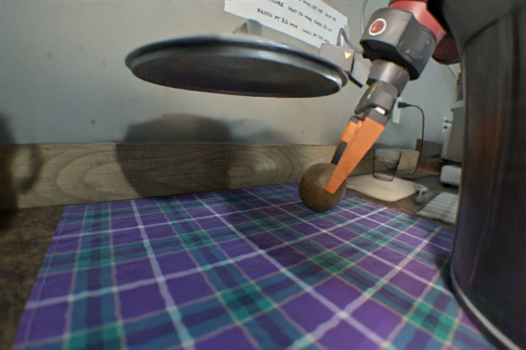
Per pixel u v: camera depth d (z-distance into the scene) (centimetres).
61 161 26.8
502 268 10.5
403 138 96.8
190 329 12.7
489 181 12.0
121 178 32.3
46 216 24.0
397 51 23.6
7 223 20.6
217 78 32.1
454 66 132.5
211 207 33.8
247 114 46.6
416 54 24.0
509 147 10.3
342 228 29.8
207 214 31.1
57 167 26.7
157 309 13.8
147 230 24.6
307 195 31.8
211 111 42.0
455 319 13.4
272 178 49.9
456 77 140.4
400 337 12.4
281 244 24.7
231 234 26.1
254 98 46.7
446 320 13.4
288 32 47.4
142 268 17.9
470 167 14.5
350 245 25.2
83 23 26.6
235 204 36.0
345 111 65.7
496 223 11.2
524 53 8.6
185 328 12.7
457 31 14.4
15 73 23.3
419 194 47.5
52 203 27.0
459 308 14.5
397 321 13.8
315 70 15.8
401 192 51.3
